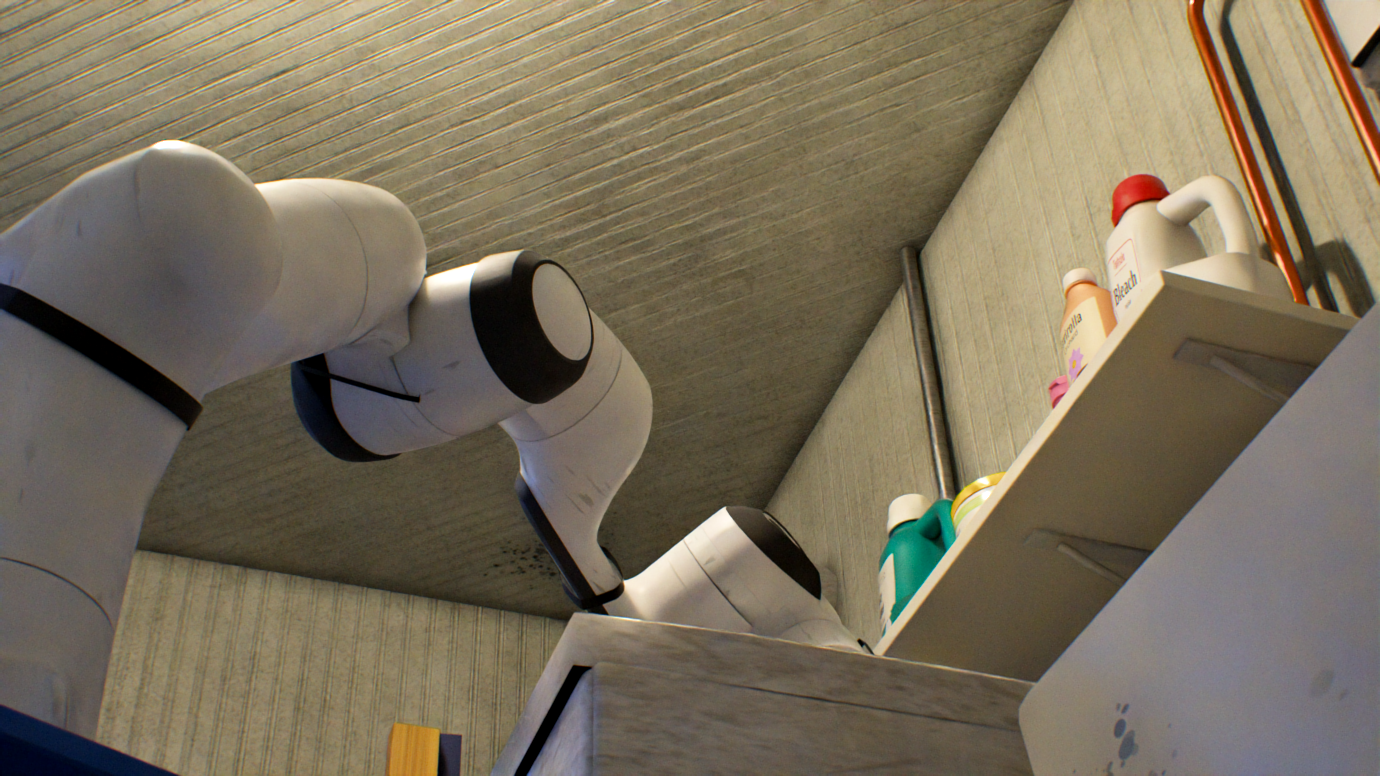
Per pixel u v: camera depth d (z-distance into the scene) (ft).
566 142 7.798
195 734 9.267
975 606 5.767
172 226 2.779
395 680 9.879
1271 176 5.684
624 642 2.663
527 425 4.292
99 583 2.622
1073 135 7.090
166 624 9.623
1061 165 7.139
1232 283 4.915
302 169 7.858
